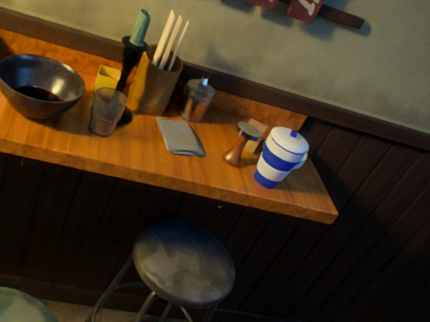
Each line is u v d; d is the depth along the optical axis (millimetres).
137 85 1127
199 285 1230
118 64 1194
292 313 1925
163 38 1083
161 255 1265
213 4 1137
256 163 1153
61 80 1051
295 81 1280
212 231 1605
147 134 1088
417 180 1532
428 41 1238
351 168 1480
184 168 1035
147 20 970
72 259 1638
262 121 1330
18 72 1021
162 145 1075
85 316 1742
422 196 1577
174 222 1383
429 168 1504
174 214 1546
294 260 1727
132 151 1018
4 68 984
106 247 1614
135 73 1213
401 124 1393
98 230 1565
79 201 1481
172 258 1269
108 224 1550
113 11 1130
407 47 1244
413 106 1358
